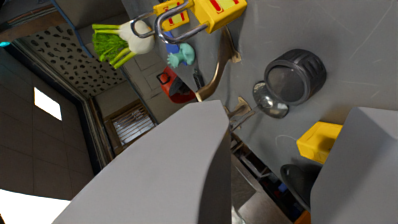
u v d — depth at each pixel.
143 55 2.124
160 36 0.137
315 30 0.121
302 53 0.132
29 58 3.240
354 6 0.097
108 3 1.939
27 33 1.726
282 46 0.152
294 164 0.246
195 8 0.153
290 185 0.217
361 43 0.103
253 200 2.041
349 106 0.131
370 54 0.103
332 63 0.124
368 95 0.116
